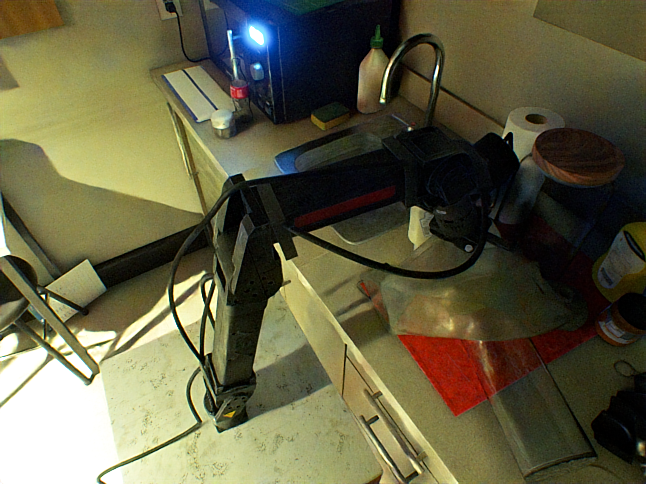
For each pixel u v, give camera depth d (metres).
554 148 0.701
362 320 0.794
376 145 1.198
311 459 0.686
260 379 0.777
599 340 0.759
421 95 1.249
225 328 0.535
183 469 0.679
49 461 1.479
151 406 0.747
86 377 1.647
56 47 1.297
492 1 0.955
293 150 1.143
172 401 0.752
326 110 1.221
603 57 0.805
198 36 1.494
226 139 1.188
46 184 1.541
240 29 1.143
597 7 0.491
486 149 0.538
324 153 1.176
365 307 0.813
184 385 0.772
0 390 1.652
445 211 0.562
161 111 1.594
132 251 1.925
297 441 0.705
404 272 0.386
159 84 1.406
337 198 0.419
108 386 0.773
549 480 0.612
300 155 1.130
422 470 0.725
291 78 1.133
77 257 1.802
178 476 0.672
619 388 0.701
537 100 0.956
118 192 1.711
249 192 0.441
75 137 1.491
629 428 0.637
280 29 1.030
